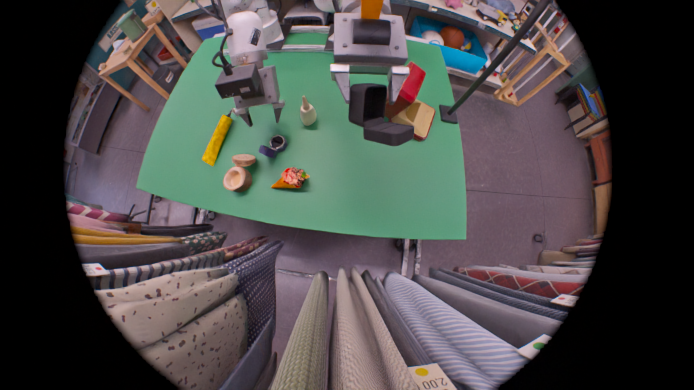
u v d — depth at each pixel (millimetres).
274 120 519
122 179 1186
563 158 1267
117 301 60
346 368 77
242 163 426
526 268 338
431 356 113
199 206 443
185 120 526
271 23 525
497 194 1168
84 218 147
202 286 165
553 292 107
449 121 514
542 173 1216
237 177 450
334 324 201
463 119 1355
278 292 991
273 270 636
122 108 1463
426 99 545
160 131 517
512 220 1103
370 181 467
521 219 1101
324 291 239
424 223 435
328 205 449
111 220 287
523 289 160
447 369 85
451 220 435
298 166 478
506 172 1220
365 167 478
